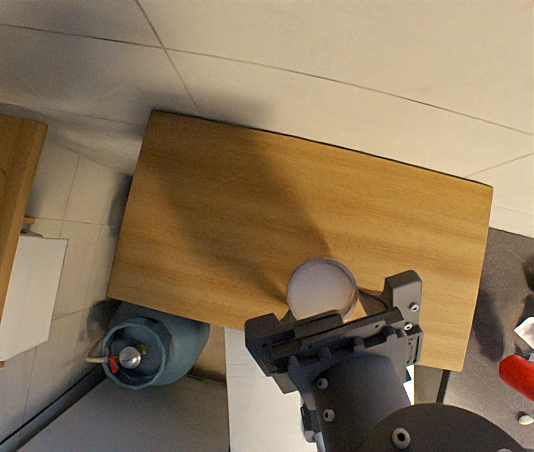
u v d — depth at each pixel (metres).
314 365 0.169
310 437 0.509
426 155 0.285
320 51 0.169
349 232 0.310
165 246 0.308
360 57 0.166
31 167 0.402
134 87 0.274
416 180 0.315
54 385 0.867
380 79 0.182
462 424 0.083
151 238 0.308
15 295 0.461
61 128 0.509
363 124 0.253
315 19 0.144
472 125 0.207
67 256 0.835
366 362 0.168
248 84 0.228
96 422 0.842
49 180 0.706
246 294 0.305
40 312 0.527
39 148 0.409
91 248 0.952
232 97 0.257
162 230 0.309
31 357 0.749
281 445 0.517
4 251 0.385
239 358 0.528
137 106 0.325
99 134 0.498
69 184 0.784
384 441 0.084
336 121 0.260
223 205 0.311
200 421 0.981
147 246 0.308
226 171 0.314
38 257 0.499
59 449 0.705
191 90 0.259
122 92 0.292
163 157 0.314
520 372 0.437
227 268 0.307
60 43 0.214
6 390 0.675
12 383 0.692
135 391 1.060
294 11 0.142
